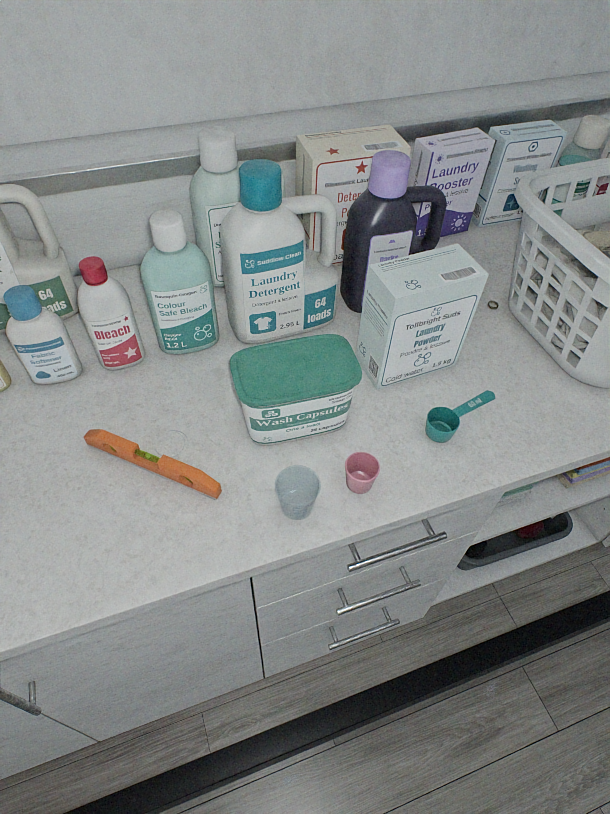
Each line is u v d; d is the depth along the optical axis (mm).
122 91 980
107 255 1072
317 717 1358
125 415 860
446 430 858
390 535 867
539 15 1141
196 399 885
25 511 749
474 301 833
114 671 901
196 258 819
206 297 872
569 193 980
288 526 747
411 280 781
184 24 935
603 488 1266
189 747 1312
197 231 987
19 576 691
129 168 954
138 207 1020
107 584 688
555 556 1528
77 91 955
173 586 689
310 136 983
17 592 678
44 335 814
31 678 797
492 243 1193
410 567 1040
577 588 1592
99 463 802
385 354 843
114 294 812
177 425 851
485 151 1073
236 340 976
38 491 769
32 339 813
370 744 1455
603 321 811
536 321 972
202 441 833
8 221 957
